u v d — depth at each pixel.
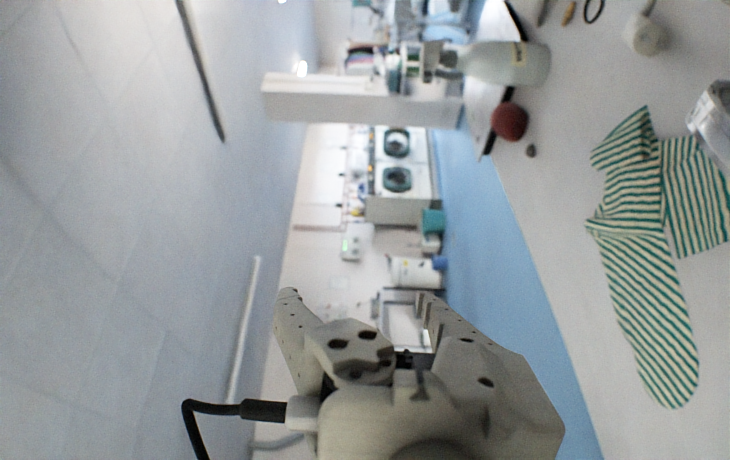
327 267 5.854
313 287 5.644
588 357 0.477
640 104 0.392
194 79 2.578
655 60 0.365
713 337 0.287
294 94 4.333
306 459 4.321
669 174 0.345
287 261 5.884
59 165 1.387
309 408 0.113
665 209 0.352
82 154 1.518
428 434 0.091
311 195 6.688
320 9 7.996
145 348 2.077
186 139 2.523
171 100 2.279
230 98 3.319
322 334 0.111
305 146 7.413
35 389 1.246
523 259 2.698
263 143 4.490
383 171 5.748
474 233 3.922
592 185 0.488
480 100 0.898
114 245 1.784
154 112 2.092
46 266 1.336
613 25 0.435
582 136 0.513
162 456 2.224
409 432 0.090
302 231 6.228
